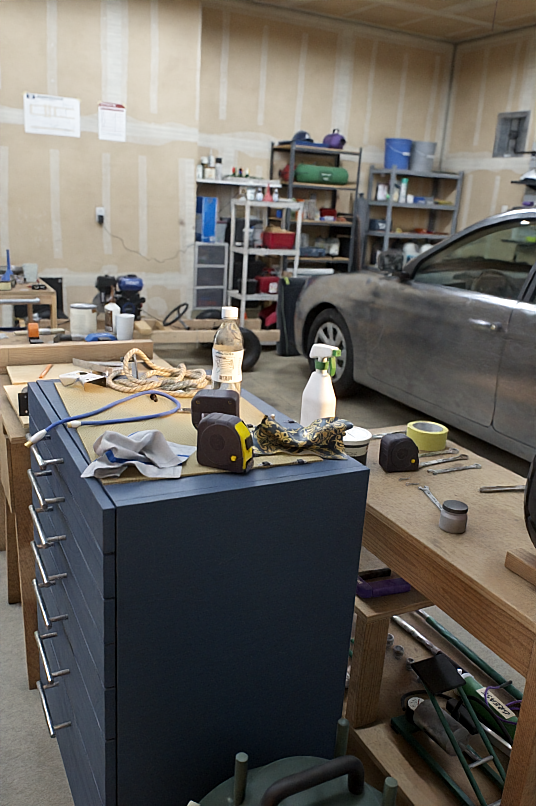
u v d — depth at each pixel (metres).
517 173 6.695
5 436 1.840
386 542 1.401
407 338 4.002
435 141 7.528
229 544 1.081
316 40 6.580
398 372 4.128
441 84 7.351
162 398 1.473
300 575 1.168
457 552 1.258
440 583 1.260
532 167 6.507
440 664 1.523
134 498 1.002
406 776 1.445
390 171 6.946
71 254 5.698
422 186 7.623
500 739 1.509
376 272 4.473
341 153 6.572
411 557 1.331
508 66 6.688
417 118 7.339
